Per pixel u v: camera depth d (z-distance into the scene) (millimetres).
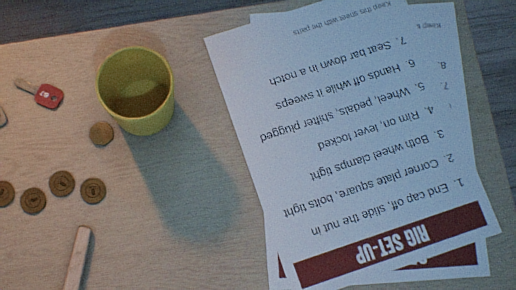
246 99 866
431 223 836
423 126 861
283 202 840
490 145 858
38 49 879
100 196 840
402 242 831
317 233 833
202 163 851
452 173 849
